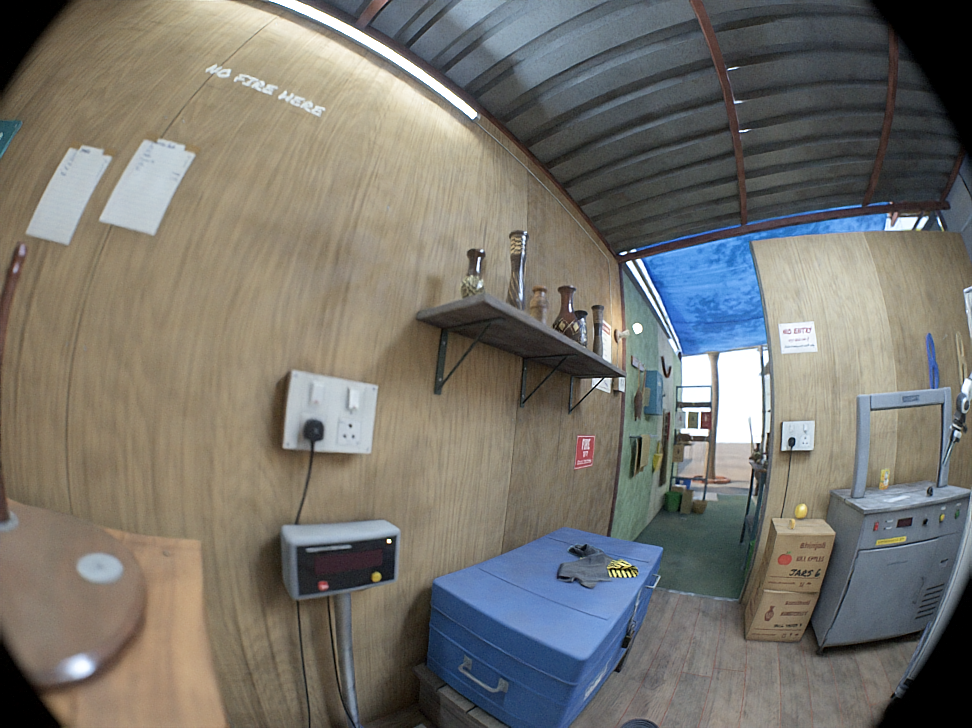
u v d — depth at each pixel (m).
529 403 1.131
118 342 0.300
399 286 0.751
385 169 0.718
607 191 1.541
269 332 0.525
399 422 0.736
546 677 0.420
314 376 0.549
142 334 0.338
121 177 0.253
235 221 0.460
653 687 0.634
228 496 0.439
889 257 0.546
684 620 1.044
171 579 0.211
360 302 0.673
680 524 2.684
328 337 0.617
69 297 0.210
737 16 0.300
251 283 0.496
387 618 0.648
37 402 0.151
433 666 0.632
